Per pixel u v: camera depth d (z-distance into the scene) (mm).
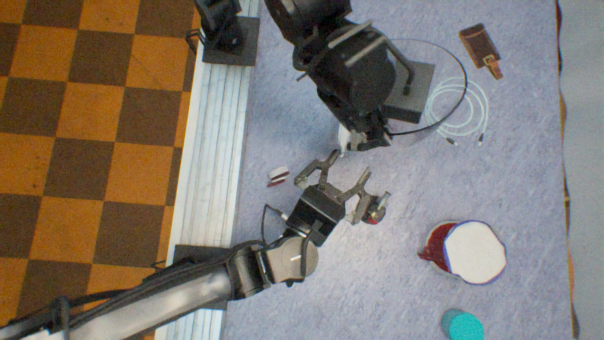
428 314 775
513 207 819
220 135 809
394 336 766
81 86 1705
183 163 833
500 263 696
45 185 1618
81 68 1722
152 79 1715
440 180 829
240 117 810
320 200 461
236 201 784
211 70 836
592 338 738
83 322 356
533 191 826
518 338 768
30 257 1561
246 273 479
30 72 1715
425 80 369
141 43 1749
